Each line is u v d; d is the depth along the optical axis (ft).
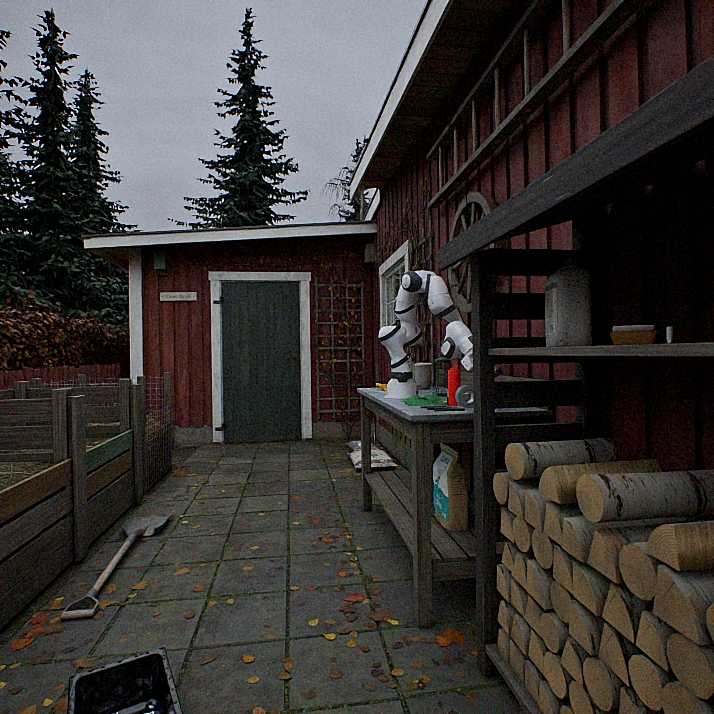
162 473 12.982
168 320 17.607
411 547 6.177
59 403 7.608
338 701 4.528
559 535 3.635
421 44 7.434
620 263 4.712
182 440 17.691
